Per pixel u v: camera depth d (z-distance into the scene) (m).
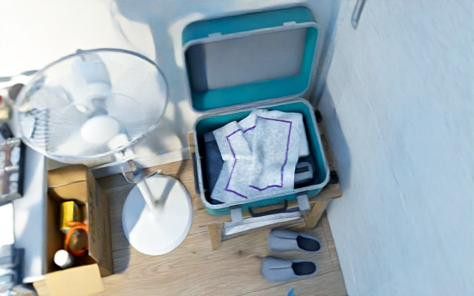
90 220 1.563
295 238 1.817
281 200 1.444
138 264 1.827
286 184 1.423
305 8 1.295
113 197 1.964
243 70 1.488
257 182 1.455
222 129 1.553
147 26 1.252
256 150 1.494
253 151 1.493
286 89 1.552
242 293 1.776
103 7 1.146
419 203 1.027
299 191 1.384
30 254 1.106
